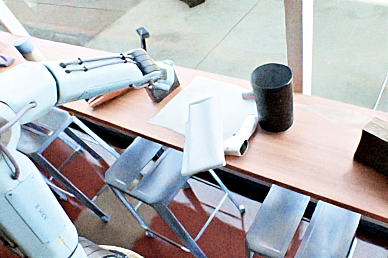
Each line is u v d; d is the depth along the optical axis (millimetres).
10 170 406
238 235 1791
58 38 3756
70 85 484
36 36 3918
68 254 534
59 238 511
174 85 1090
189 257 1753
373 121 703
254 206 1892
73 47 1434
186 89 1090
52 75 458
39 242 483
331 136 862
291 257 1658
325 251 954
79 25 3878
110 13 3933
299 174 803
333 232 988
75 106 1142
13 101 398
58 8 4383
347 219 1007
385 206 708
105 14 3942
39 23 4168
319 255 950
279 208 1075
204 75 1124
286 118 852
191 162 842
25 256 500
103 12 3994
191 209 1950
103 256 623
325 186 769
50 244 497
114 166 1317
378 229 1575
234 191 1982
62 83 467
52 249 504
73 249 545
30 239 473
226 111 990
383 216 694
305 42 875
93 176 2251
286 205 1078
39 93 431
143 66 665
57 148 2503
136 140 1392
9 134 390
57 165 2382
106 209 2052
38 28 4067
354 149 822
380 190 735
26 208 439
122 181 1263
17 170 404
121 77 595
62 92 471
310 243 979
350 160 803
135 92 1131
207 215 1906
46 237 484
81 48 1413
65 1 4508
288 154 849
